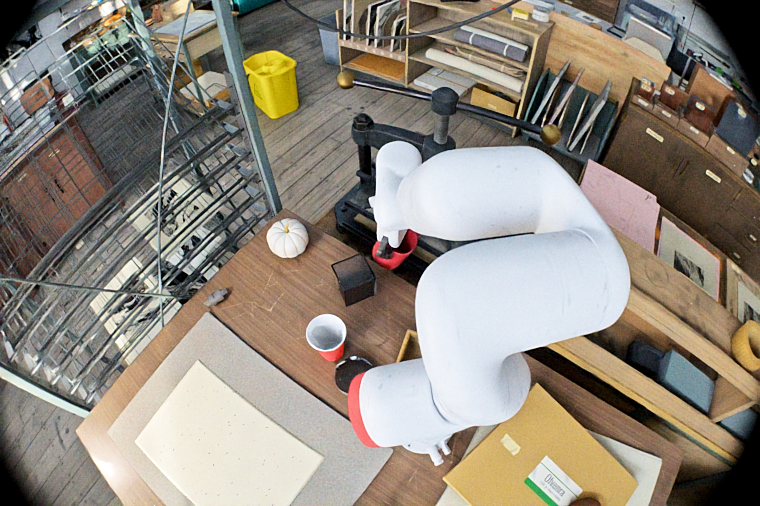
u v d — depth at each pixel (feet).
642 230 3.135
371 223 4.029
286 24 13.646
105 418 2.358
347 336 2.792
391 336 2.781
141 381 2.567
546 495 1.934
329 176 7.945
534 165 0.987
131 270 4.169
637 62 6.165
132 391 2.513
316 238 3.309
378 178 1.946
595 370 2.535
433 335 0.747
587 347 2.447
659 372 2.344
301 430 2.379
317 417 2.432
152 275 4.446
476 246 0.812
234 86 2.606
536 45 6.415
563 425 2.204
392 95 9.730
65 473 4.274
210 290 3.042
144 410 2.412
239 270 3.147
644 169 6.400
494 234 1.066
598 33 6.366
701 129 4.901
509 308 0.722
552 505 1.885
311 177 7.947
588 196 3.390
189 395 2.503
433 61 8.588
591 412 2.327
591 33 6.495
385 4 8.174
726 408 1.734
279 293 3.012
